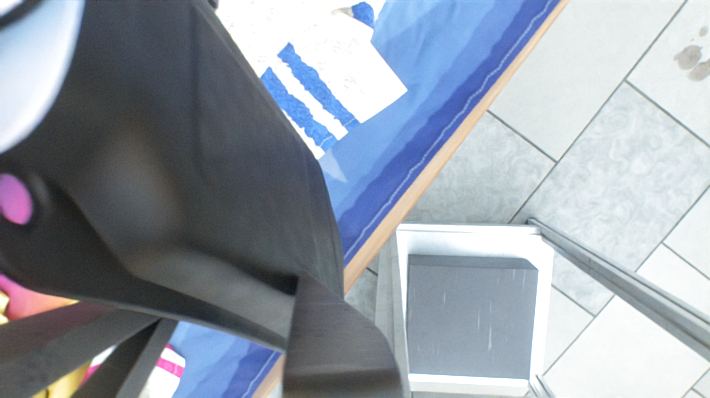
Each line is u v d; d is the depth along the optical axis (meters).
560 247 1.060
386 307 0.623
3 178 0.355
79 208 0.068
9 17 0.054
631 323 1.339
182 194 0.080
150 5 0.081
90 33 0.061
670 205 1.278
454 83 0.316
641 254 1.306
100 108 0.063
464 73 0.315
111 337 0.104
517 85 1.264
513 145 1.289
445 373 1.145
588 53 1.235
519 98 1.268
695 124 1.239
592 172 1.282
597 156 1.275
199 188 0.085
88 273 0.068
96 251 0.071
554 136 1.276
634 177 1.275
